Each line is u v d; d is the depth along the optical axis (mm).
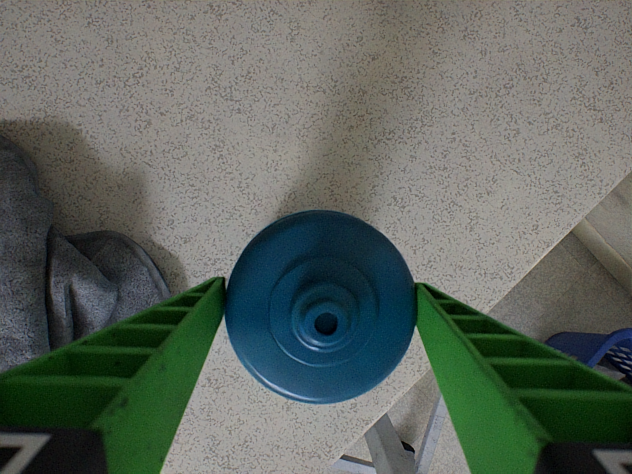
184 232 322
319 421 331
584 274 1282
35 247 279
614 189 984
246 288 134
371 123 326
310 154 324
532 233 334
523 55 329
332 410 331
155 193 320
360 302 133
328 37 322
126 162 319
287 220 137
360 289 133
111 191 319
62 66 314
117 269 312
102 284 286
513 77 330
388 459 466
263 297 134
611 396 76
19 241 277
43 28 313
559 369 88
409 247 330
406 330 138
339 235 135
